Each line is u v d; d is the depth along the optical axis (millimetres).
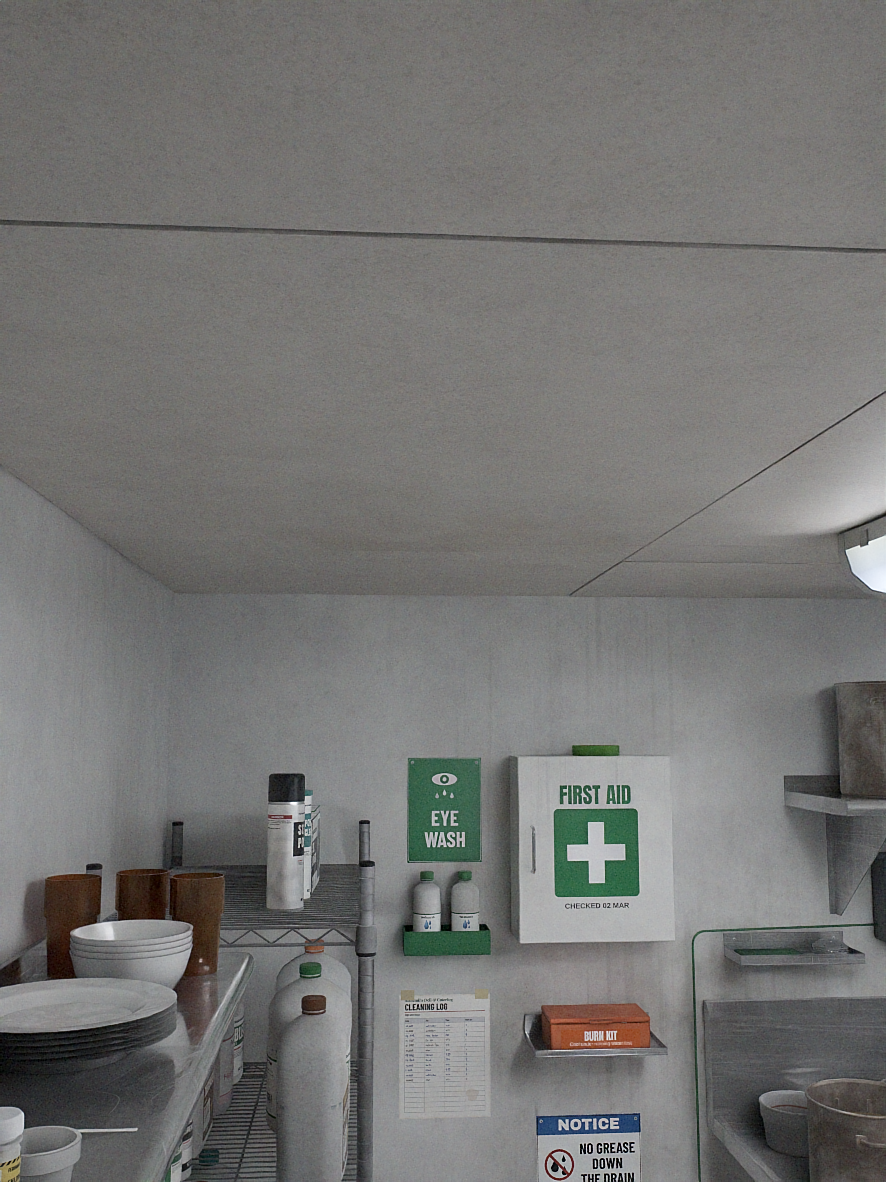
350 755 2656
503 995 2613
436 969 2608
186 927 1421
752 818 2712
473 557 2120
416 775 2660
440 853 2641
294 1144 1794
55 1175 790
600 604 2750
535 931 2496
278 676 2666
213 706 2645
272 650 2673
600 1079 2606
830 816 2724
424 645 2703
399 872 2630
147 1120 941
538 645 2725
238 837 2611
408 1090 2568
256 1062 2505
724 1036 2590
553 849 2522
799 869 2705
